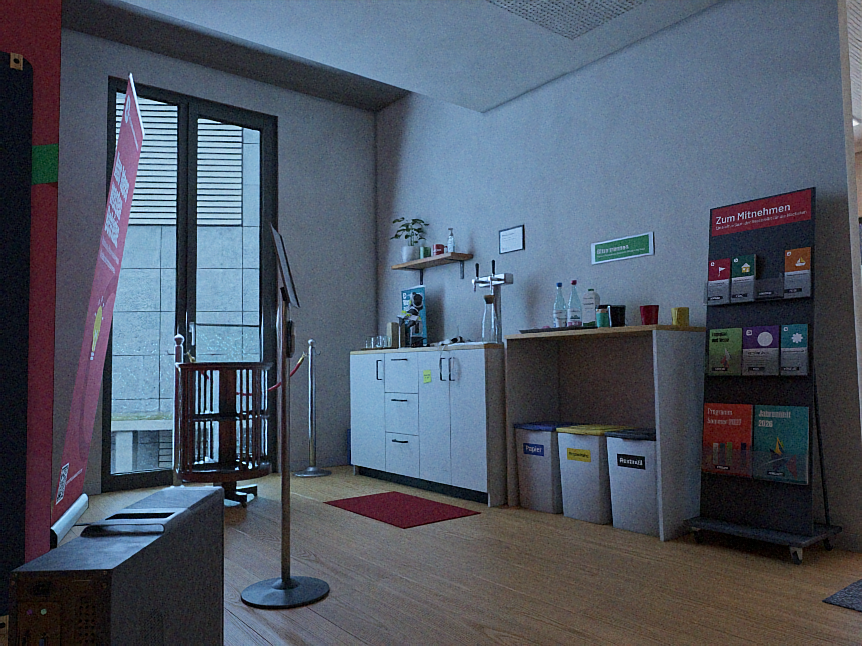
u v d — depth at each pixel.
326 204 5.229
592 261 3.694
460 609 2.057
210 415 3.707
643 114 3.459
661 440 2.844
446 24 3.311
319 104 5.243
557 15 3.241
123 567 1.013
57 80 2.192
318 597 2.153
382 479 4.465
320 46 3.518
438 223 4.839
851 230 2.675
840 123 2.703
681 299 3.255
